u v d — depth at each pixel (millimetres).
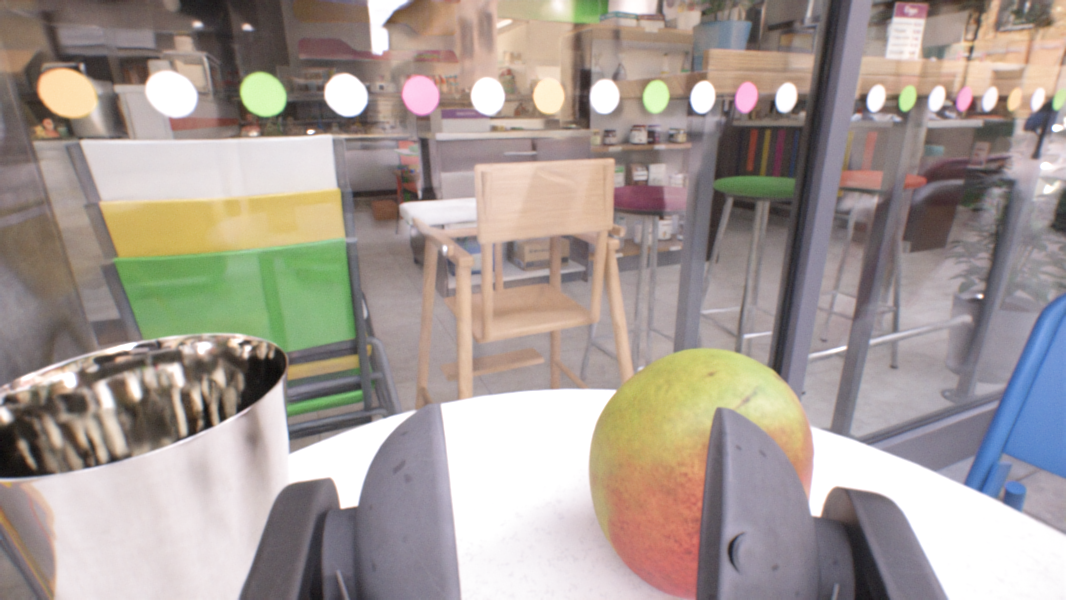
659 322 2599
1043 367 502
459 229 1308
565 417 428
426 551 58
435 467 63
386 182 6845
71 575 141
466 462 373
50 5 6126
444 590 57
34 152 891
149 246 756
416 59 9321
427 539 59
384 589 59
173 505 144
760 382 215
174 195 749
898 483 347
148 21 7474
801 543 60
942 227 3893
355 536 68
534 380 2039
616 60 3311
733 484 61
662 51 3418
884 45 5844
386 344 2378
